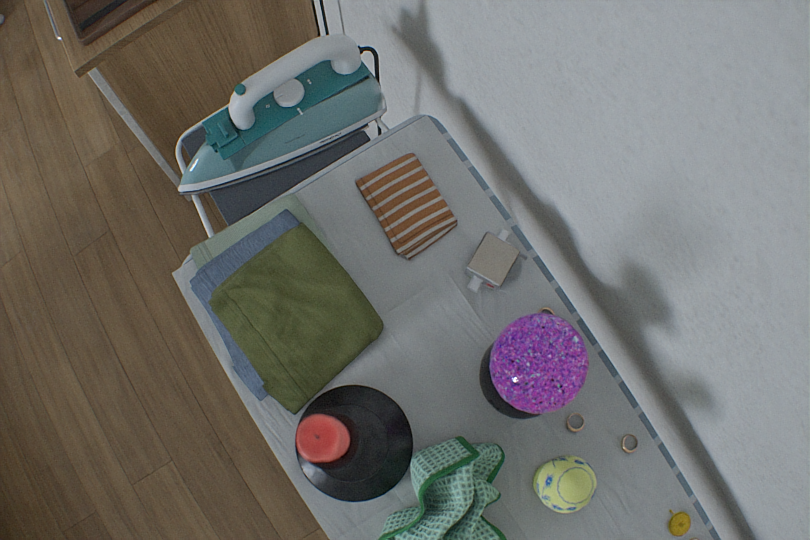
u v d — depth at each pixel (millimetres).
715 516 821
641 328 752
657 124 498
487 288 783
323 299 751
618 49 484
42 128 1821
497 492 715
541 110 675
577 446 738
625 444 738
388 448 678
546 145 715
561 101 624
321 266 758
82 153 1795
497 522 719
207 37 1126
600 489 726
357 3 998
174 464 1586
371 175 809
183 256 1714
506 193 919
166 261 1712
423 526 682
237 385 758
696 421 735
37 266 1713
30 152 1802
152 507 1558
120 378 1638
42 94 1852
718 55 380
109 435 1601
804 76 315
